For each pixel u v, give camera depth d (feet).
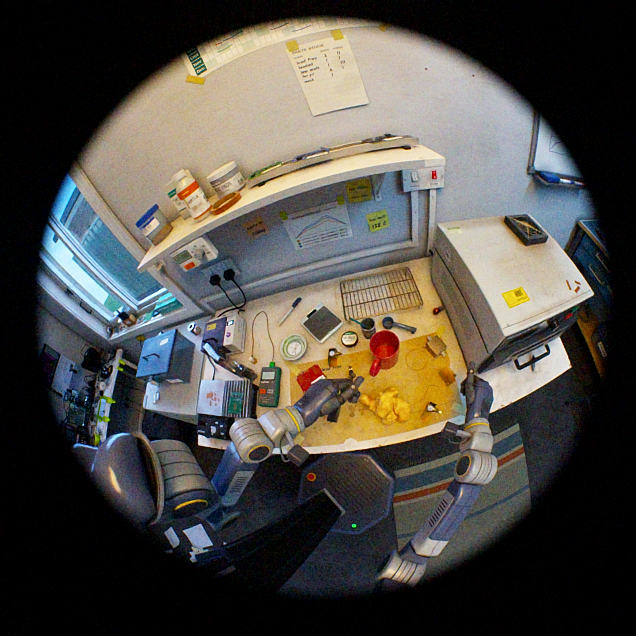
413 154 1.083
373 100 1.130
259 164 1.569
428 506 2.483
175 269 2.413
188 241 1.352
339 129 1.366
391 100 1.115
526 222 1.421
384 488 2.467
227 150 1.392
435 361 1.842
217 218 1.257
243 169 1.580
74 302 2.700
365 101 1.132
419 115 1.201
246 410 1.868
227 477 0.920
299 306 2.693
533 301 1.033
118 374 4.835
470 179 1.679
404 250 2.556
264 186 1.329
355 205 2.025
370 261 2.686
